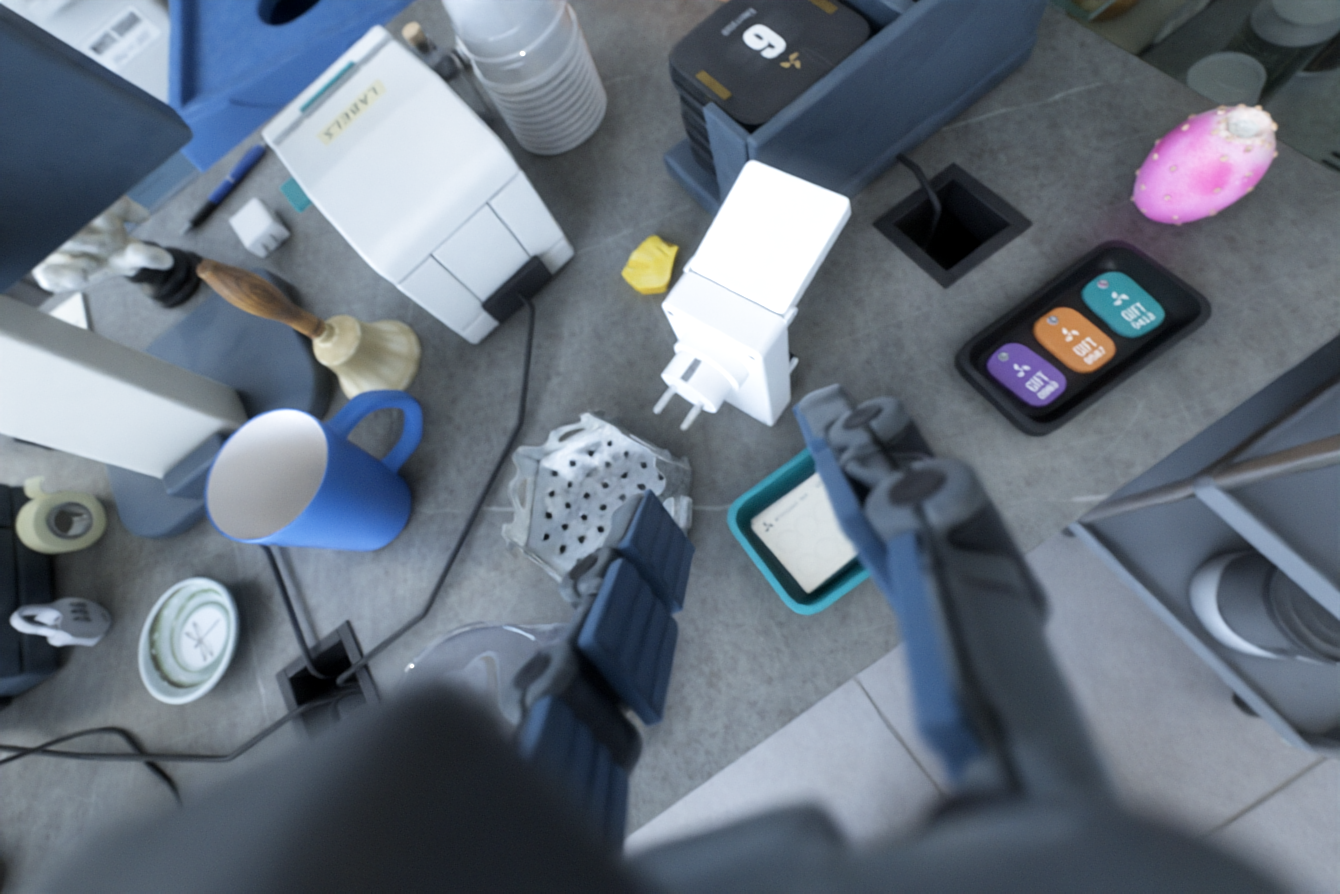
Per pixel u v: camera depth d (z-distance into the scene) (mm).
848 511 83
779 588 347
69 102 334
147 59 1633
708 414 412
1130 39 639
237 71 835
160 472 471
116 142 372
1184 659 1017
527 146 522
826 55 335
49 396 385
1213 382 336
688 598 381
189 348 539
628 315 451
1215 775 966
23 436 395
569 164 508
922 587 61
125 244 530
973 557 67
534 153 522
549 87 453
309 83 777
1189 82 497
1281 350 332
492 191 376
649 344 439
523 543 396
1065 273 359
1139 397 344
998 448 357
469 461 452
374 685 422
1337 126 565
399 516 435
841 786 1099
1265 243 349
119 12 1528
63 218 394
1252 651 855
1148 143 383
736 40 356
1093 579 1084
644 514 141
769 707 351
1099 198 381
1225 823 948
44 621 471
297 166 380
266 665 450
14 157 340
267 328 519
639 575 130
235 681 454
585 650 99
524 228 417
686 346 303
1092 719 1028
